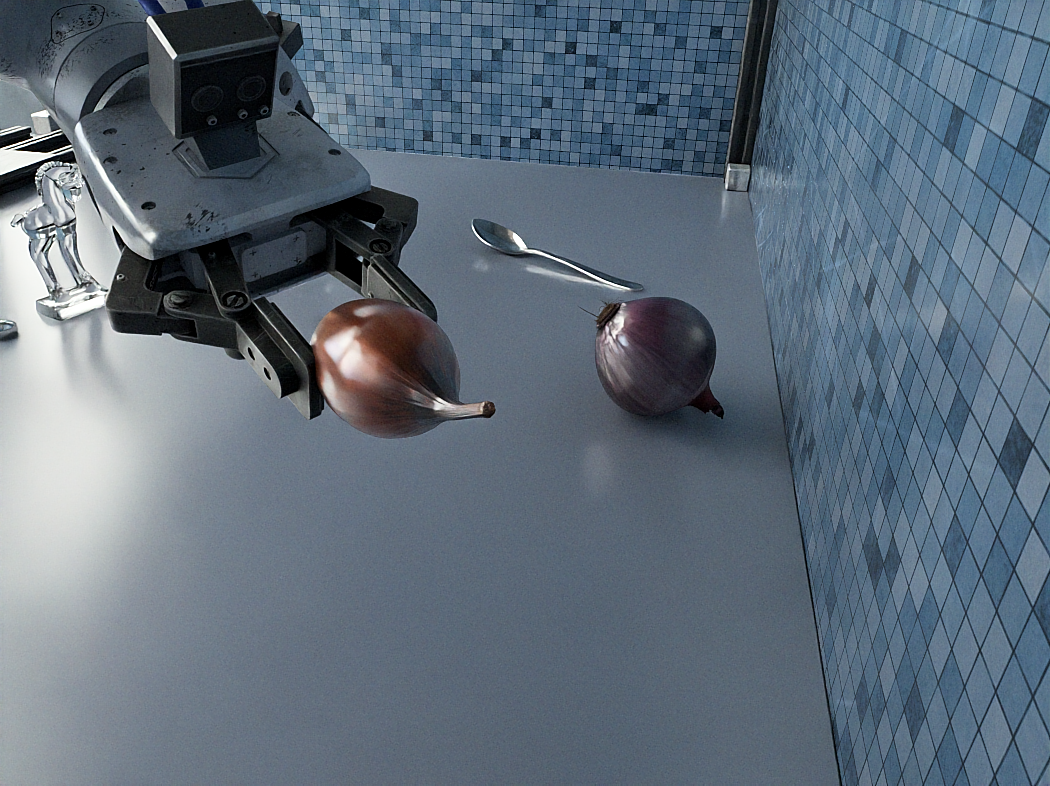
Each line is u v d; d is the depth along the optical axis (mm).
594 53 1042
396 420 282
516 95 1085
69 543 427
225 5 315
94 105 373
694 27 1007
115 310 313
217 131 339
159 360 602
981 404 231
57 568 411
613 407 563
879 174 379
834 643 357
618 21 1019
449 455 507
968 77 275
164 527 440
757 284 765
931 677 243
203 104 319
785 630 389
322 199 346
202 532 438
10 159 960
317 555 425
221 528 441
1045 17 220
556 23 1034
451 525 449
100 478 476
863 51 447
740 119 1019
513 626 386
